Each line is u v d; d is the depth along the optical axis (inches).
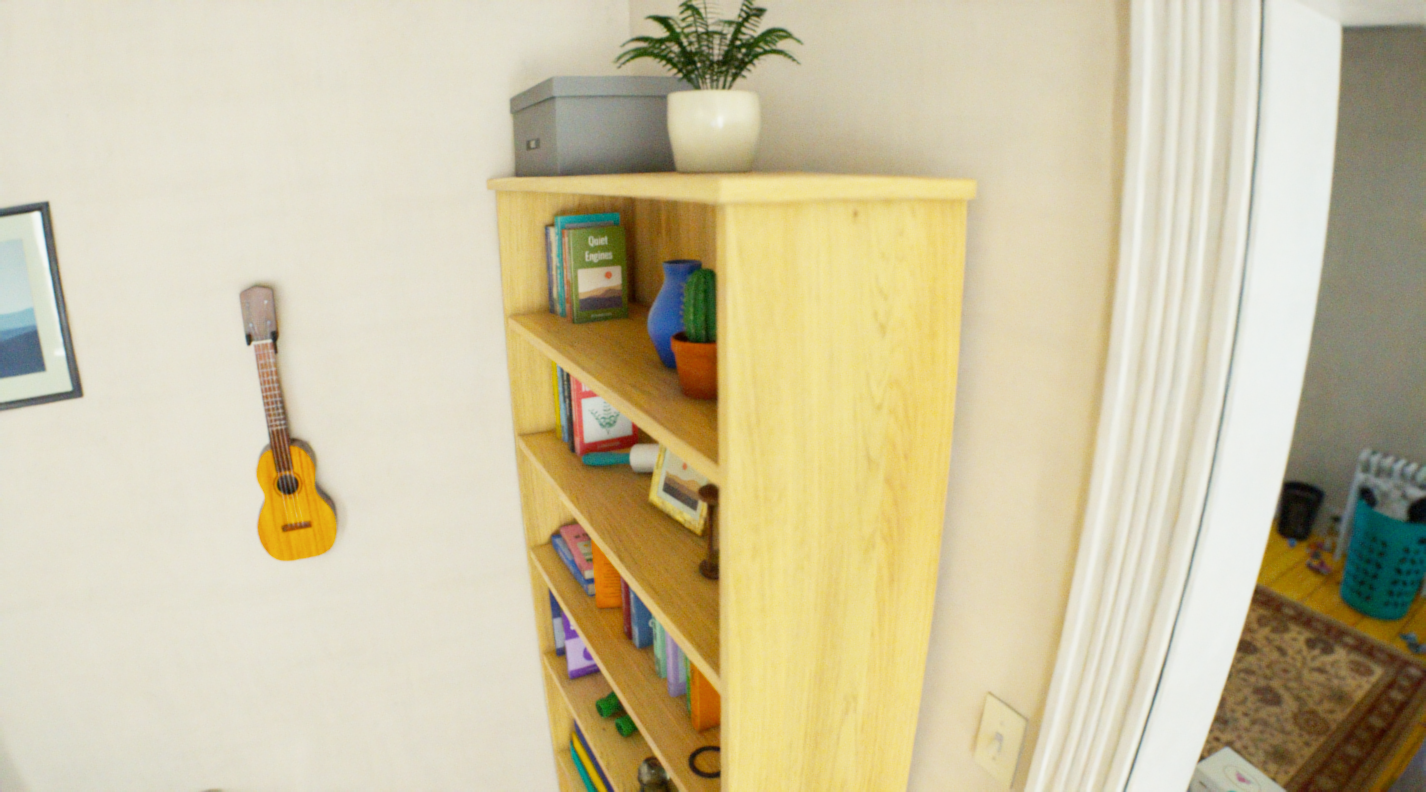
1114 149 25.23
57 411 49.05
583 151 45.88
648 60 59.78
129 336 50.56
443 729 71.66
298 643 62.78
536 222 60.83
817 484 31.40
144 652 56.30
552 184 42.72
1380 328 128.68
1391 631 109.07
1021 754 33.64
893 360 31.56
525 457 65.73
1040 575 31.66
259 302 52.74
